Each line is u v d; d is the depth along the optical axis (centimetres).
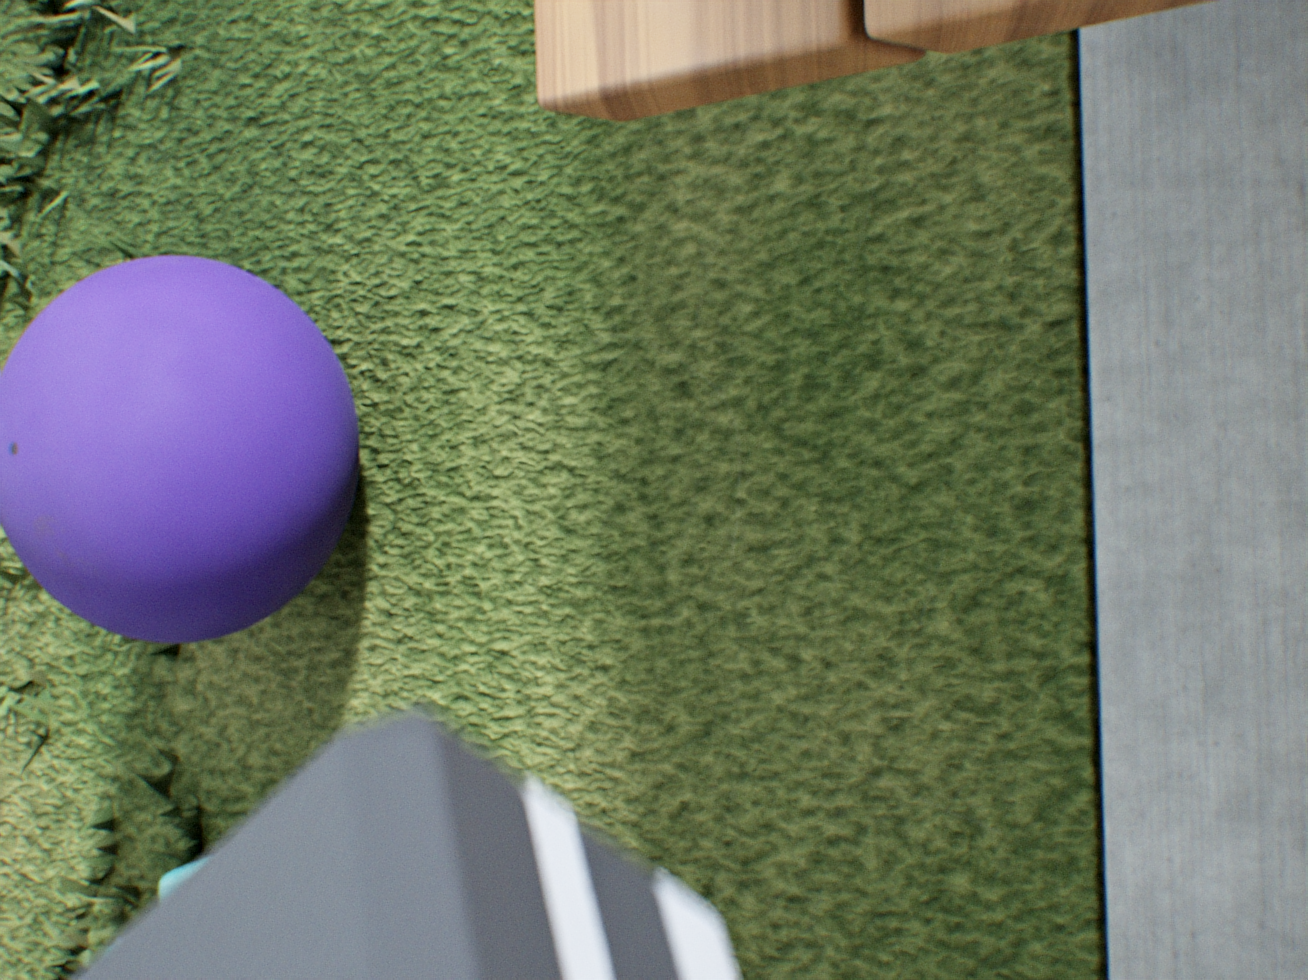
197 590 133.9
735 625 125.0
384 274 144.5
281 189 151.5
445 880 6.7
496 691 137.9
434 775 7.1
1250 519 103.9
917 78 116.4
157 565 132.3
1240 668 104.3
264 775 153.3
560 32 70.4
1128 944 108.4
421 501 142.3
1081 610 110.1
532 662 135.8
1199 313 105.6
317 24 148.8
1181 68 106.1
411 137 142.7
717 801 126.0
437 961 6.5
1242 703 104.3
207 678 157.5
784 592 122.6
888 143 117.7
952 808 115.4
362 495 146.2
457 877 6.7
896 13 61.7
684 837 127.7
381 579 145.0
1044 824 111.7
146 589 133.4
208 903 7.3
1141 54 107.5
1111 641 108.9
